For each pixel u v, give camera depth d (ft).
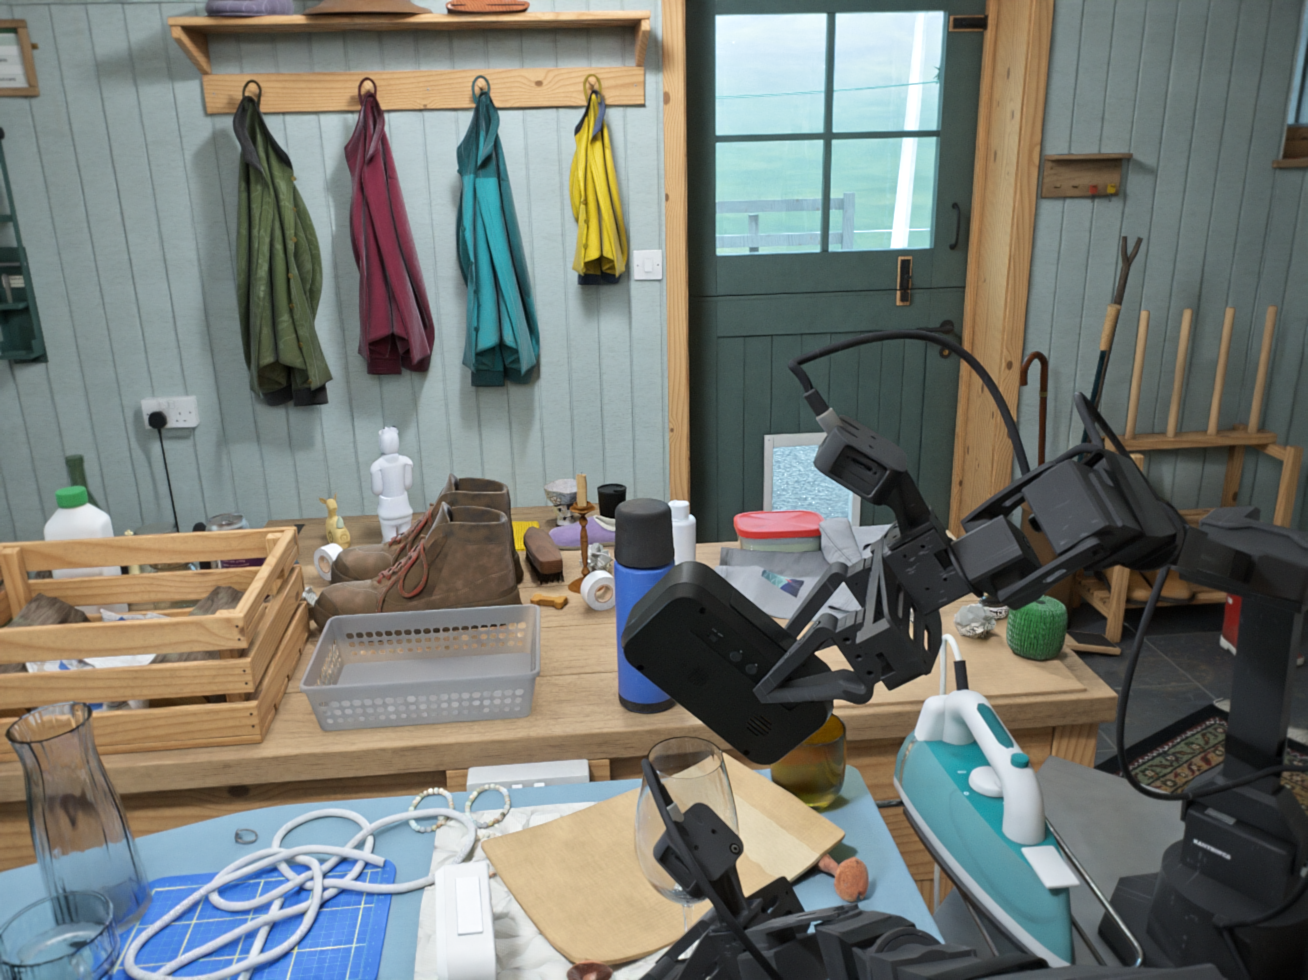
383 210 9.399
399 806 3.686
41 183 9.594
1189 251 10.804
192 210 9.788
